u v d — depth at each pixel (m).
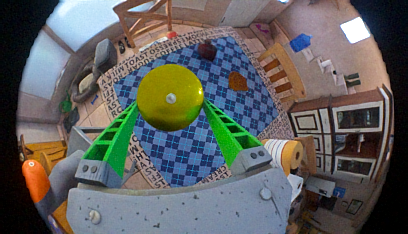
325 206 1.324
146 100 0.101
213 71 0.544
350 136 0.766
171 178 0.465
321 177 1.652
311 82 1.285
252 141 0.074
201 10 1.036
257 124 0.598
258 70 0.630
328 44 0.822
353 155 0.577
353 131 0.564
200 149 0.507
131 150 0.424
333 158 0.974
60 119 0.665
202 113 0.518
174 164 0.473
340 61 0.767
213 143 0.525
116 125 0.070
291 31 1.386
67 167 0.192
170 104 0.111
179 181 0.473
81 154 0.315
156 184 0.442
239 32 1.580
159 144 0.461
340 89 0.784
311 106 1.278
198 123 0.511
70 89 0.749
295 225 0.688
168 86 0.105
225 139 0.079
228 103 0.555
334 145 0.947
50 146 0.404
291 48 1.271
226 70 0.565
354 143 0.663
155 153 0.454
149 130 0.453
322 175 1.613
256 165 0.055
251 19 1.401
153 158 0.450
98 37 0.707
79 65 0.754
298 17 0.992
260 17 1.374
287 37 1.576
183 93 0.113
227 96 0.556
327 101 0.999
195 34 0.530
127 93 0.430
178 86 0.109
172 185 0.463
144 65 0.454
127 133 0.072
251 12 1.173
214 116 0.097
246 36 1.616
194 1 0.847
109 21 0.613
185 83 0.111
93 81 0.846
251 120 0.587
